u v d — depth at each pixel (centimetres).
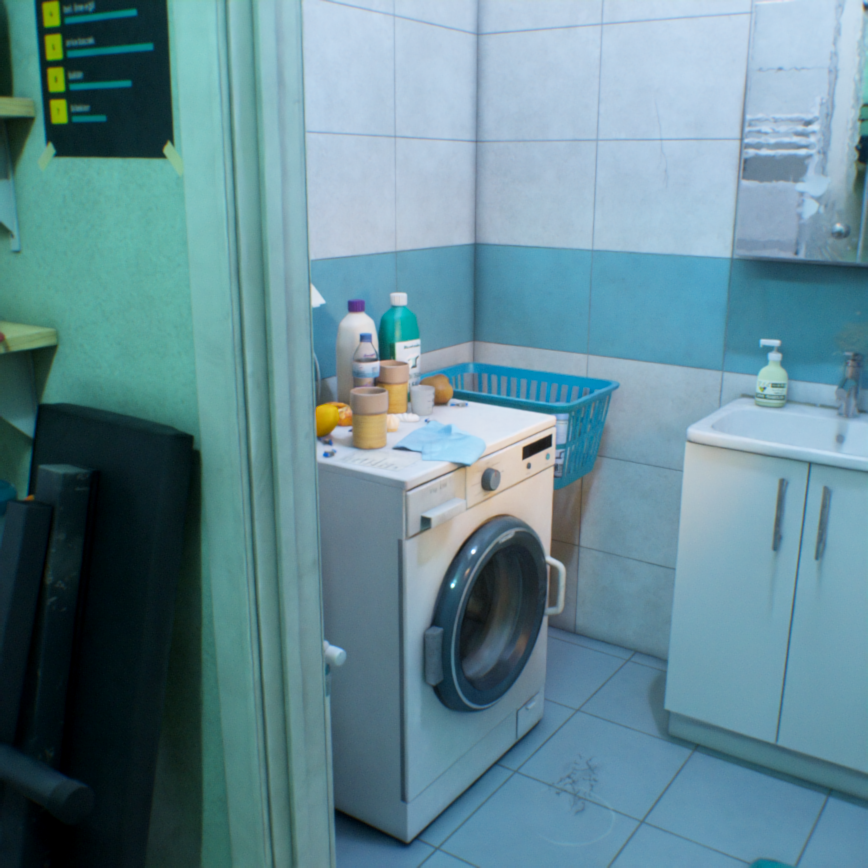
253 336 107.7
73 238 120.4
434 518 182.3
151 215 111.0
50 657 113.2
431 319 272.0
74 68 112.9
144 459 111.2
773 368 234.6
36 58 116.7
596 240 262.3
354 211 236.6
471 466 195.8
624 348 264.9
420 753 197.8
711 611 222.8
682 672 230.8
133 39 106.0
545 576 223.7
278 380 110.7
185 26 99.4
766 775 225.9
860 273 225.6
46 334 125.7
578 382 266.8
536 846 201.5
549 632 296.7
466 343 289.5
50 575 111.5
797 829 206.7
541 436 219.8
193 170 103.5
